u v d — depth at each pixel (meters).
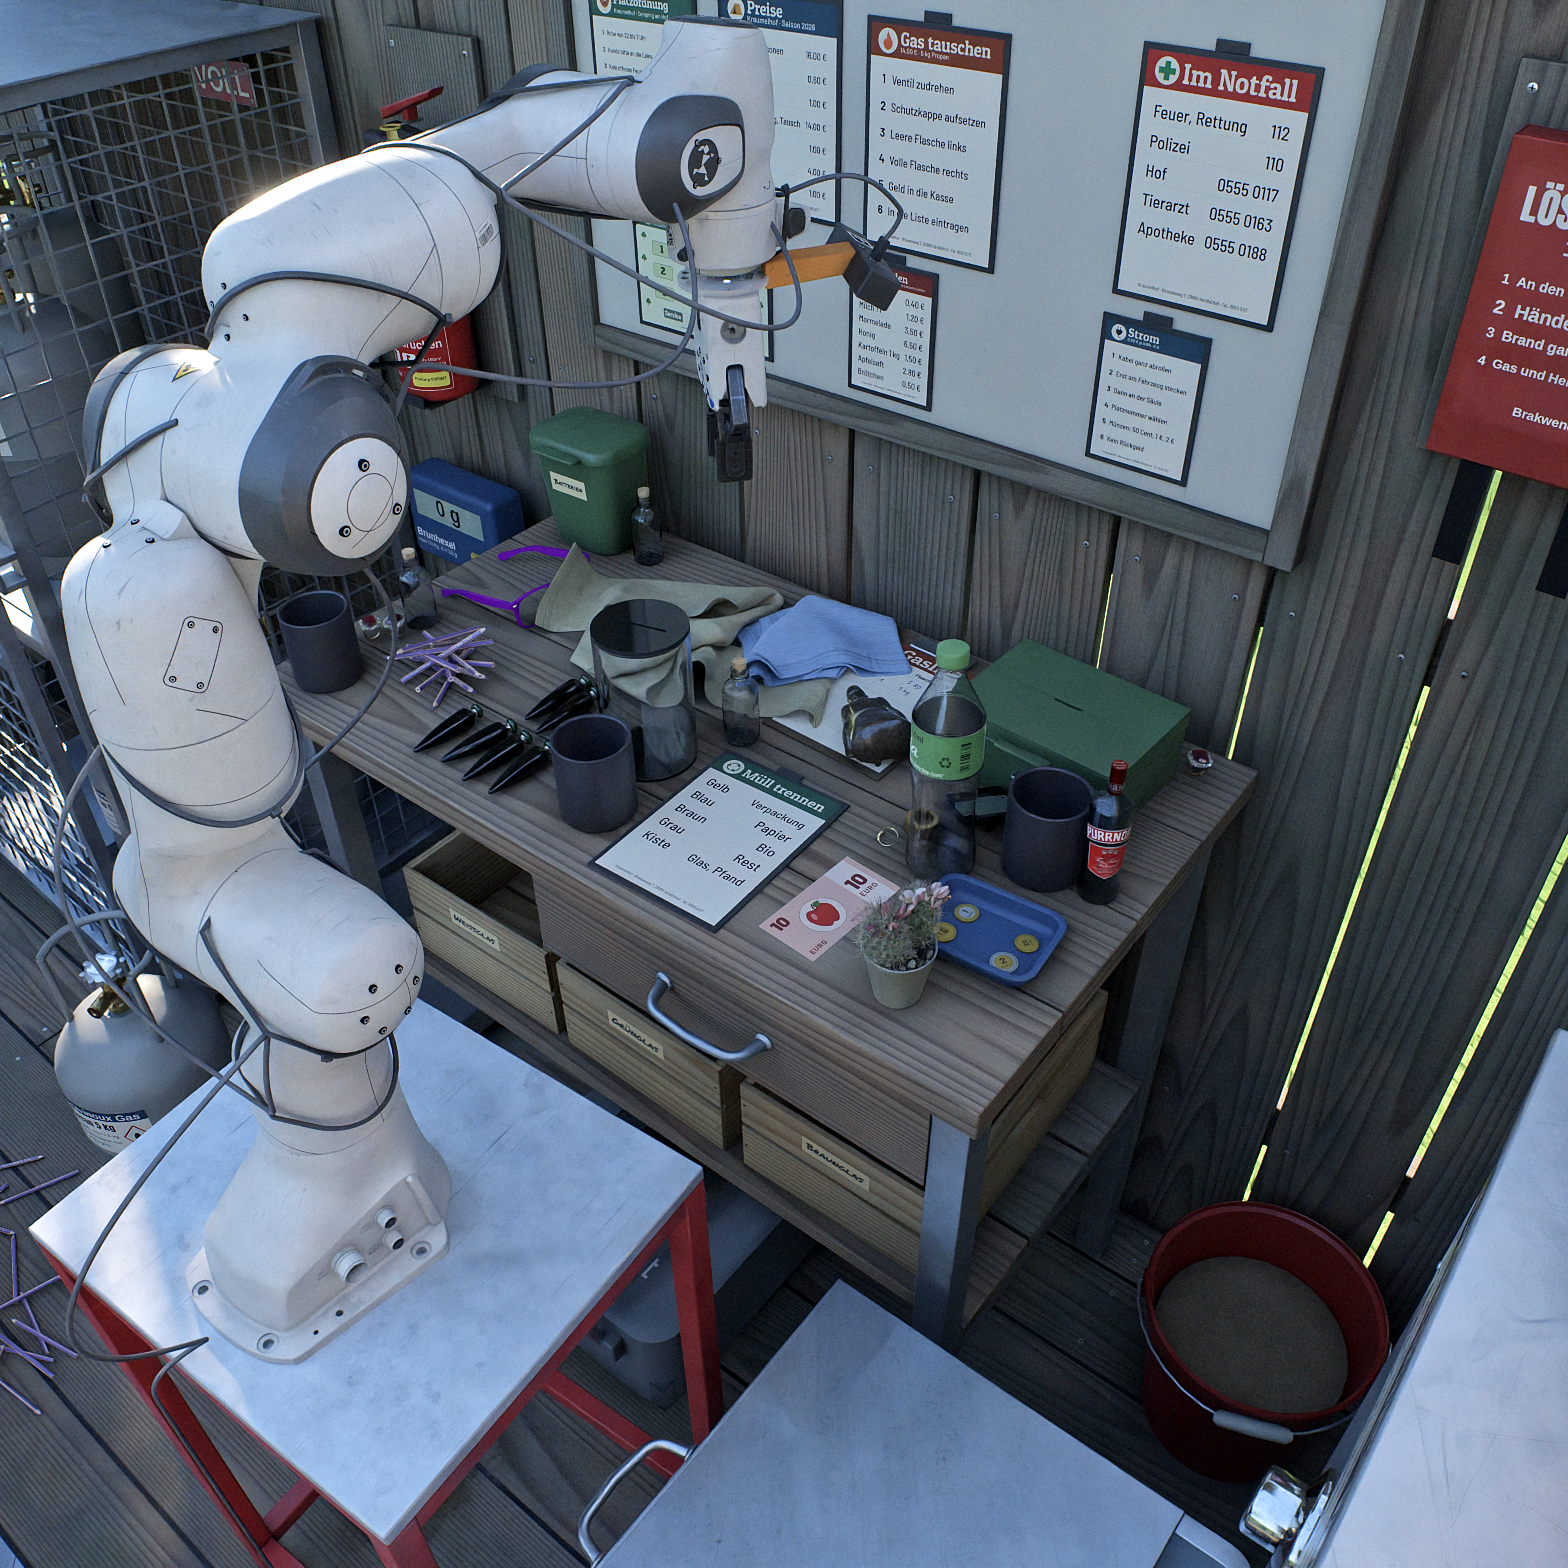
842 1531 1.138
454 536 2.042
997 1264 1.505
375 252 0.755
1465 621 1.243
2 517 1.716
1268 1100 1.719
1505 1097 1.483
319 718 1.521
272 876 0.890
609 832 1.367
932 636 1.680
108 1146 1.857
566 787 1.337
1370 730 1.363
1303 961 1.569
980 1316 1.501
